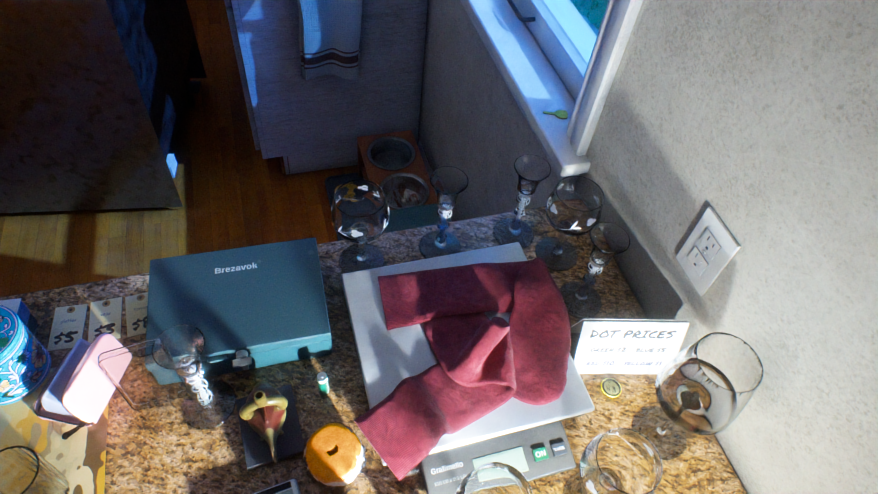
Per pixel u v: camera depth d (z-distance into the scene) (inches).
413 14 77.62
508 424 32.58
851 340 25.24
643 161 37.49
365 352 34.54
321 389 33.68
